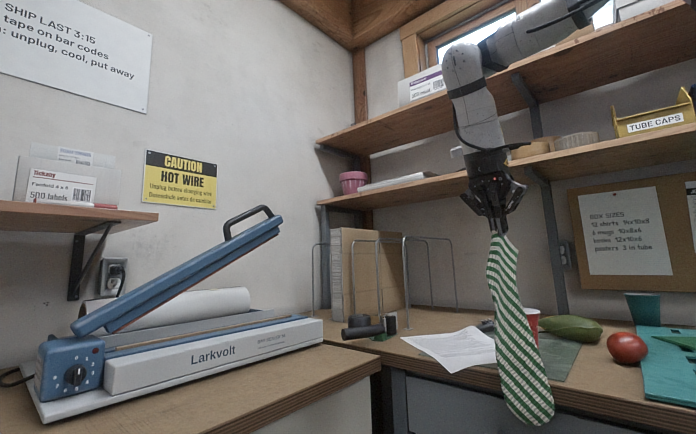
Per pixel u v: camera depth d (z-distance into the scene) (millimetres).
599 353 713
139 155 1029
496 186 595
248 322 811
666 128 785
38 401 499
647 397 482
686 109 765
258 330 754
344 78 1929
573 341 805
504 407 623
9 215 554
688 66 1024
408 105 1271
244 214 836
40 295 813
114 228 786
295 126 1567
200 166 1172
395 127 1448
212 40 1286
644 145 831
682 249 957
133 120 1030
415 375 766
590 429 536
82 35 954
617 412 494
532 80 1092
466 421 667
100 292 868
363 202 1535
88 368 532
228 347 660
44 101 871
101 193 705
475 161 594
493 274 591
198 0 1264
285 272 1401
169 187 1081
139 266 986
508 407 575
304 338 812
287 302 1387
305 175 1573
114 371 514
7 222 634
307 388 574
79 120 923
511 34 514
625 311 1061
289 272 1417
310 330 830
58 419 458
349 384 656
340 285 1182
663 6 797
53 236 847
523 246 1282
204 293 909
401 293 1459
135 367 535
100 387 549
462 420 672
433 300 1509
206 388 581
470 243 1422
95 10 988
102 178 711
